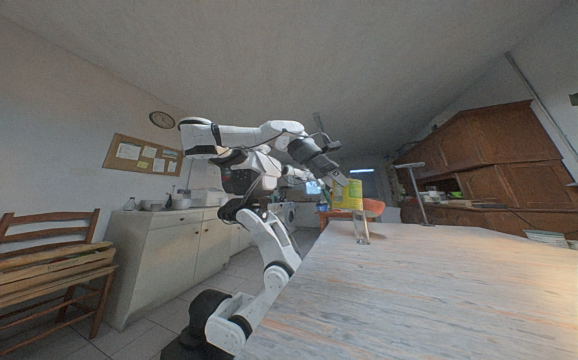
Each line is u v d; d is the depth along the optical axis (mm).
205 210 1394
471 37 1087
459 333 206
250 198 749
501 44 1140
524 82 1112
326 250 532
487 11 934
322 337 203
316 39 1086
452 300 271
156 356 711
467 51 1192
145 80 1441
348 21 977
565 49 912
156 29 1009
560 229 911
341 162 4384
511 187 1040
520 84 1153
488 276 349
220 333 579
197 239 1300
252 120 2213
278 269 566
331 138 2935
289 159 4522
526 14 952
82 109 1168
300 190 4605
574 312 240
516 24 1007
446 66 1328
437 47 1157
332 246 574
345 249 540
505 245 560
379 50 1175
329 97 1723
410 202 2215
